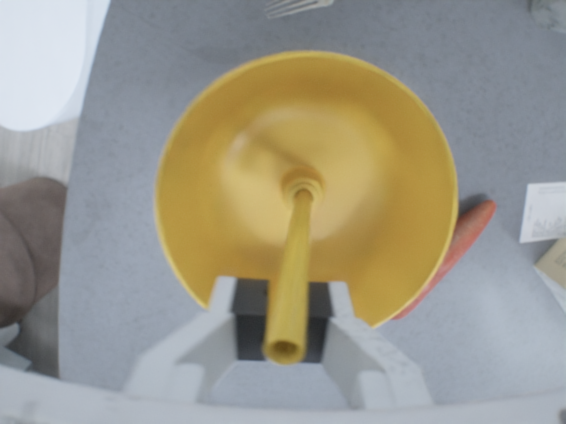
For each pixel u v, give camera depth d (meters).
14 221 0.814
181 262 0.144
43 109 0.616
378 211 0.179
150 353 0.062
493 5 0.244
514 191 0.300
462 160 0.293
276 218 0.185
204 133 0.149
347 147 0.171
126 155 0.301
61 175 1.119
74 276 0.347
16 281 0.771
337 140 0.170
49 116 0.622
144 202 0.316
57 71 0.589
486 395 0.394
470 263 0.327
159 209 0.130
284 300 0.073
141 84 0.279
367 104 0.150
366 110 0.155
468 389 0.389
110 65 0.273
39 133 1.068
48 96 0.606
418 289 0.138
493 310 0.346
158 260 0.336
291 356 0.065
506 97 0.271
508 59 0.259
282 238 0.189
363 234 0.184
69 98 0.610
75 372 0.399
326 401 0.395
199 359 0.068
